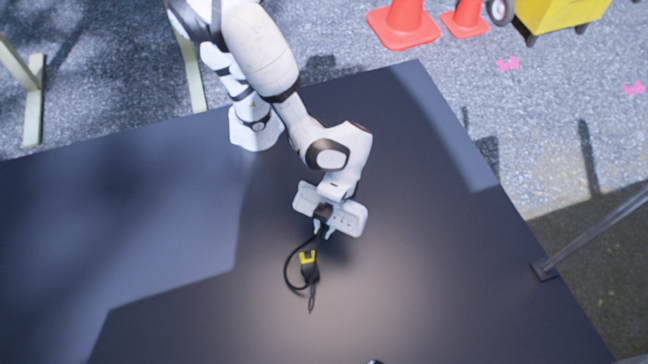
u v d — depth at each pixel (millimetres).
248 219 1307
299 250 1258
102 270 1217
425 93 1583
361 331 1142
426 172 1405
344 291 1197
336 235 1284
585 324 1161
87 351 1106
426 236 1287
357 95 1573
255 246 1262
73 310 1158
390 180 1387
